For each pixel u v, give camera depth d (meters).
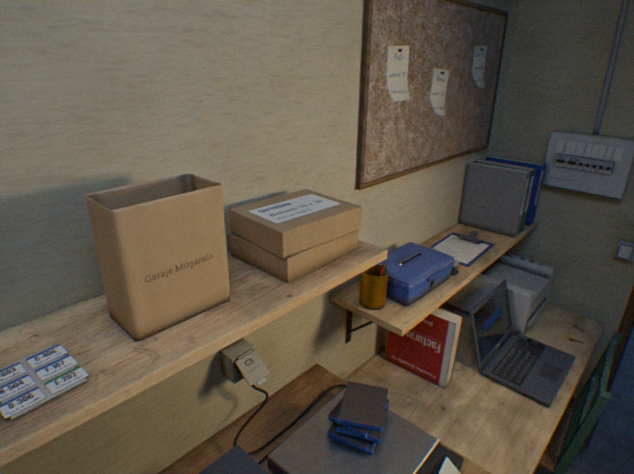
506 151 1.854
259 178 0.904
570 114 1.638
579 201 1.700
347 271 0.797
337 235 0.814
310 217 0.780
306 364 1.228
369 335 1.466
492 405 1.296
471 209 1.704
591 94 1.570
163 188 0.656
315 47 0.919
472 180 1.667
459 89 1.436
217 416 1.008
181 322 0.634
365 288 1.124
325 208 0.829
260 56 0.820
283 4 0.825
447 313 1.322
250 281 0.755
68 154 0.616
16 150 0.565
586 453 1.967
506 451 1.137
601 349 1.789
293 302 0.702
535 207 1.742
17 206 0.584
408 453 0.910
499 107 1.782
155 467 0.905
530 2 1.626
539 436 1.183
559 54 1.607
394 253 1.285
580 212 1.709
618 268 1.663
